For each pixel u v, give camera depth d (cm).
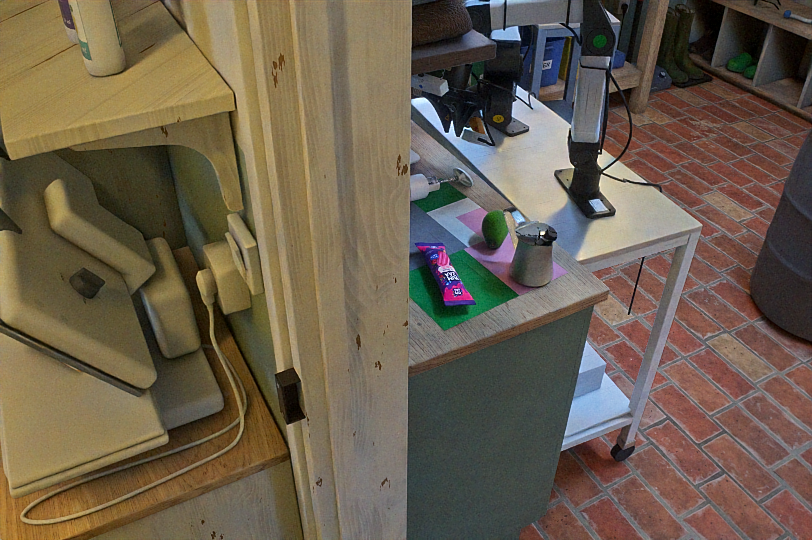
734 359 239.0
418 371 119.9
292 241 74.9
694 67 423.0
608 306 260.4
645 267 279.1
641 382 185.9
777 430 215.0
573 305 131.1
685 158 347.6
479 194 159.6
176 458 110.2
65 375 108.2
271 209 75.2
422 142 178.6
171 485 106.3
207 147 80.7
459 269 138.1
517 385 140.0
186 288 114.2
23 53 83.8
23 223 95.0
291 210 72.6
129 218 146.7
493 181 168.6
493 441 147.8
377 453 103.8
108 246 105.3
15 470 94.3
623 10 405.9
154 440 100.3
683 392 227.7
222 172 83.4
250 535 120.7
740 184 328.8
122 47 84.9
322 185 71.1
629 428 196.4
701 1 432.9
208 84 76.2
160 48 84.6
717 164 343.3
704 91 410.5
